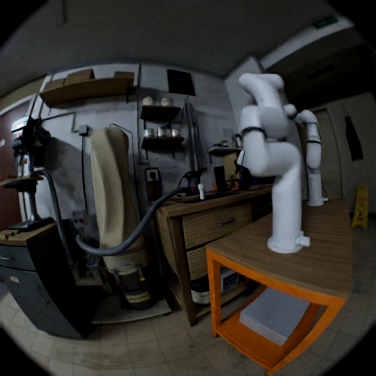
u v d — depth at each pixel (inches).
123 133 28.72
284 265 9.44
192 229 22.75
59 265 19.22
